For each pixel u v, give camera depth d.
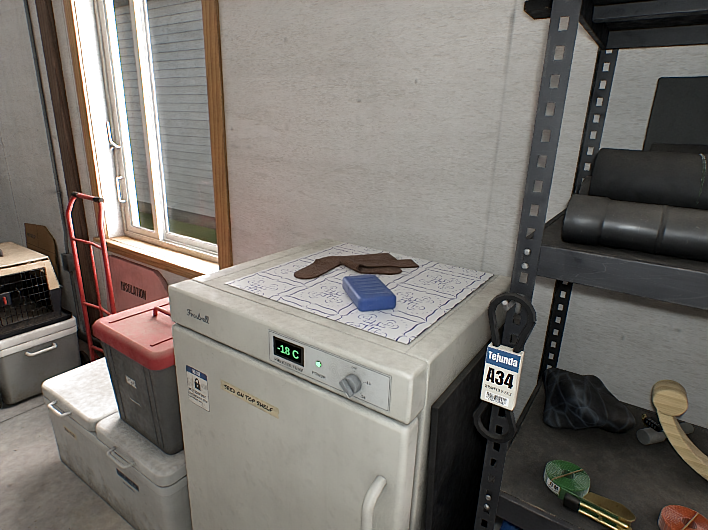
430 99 1.351
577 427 1.019
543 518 0.825
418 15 1.312
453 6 1.250
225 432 1.119
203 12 1.778
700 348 1.109
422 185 1.434
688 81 0.898
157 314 1.711
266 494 1.079
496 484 0.863
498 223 1.323
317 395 0.890
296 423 0.949
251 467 1.089
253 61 1.714
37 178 3.068
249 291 1.094
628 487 0.898
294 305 1.020
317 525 0.992
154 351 1.450
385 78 1.419
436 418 0.858
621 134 1.097
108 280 2.256
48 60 2.522
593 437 1.041
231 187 1.957
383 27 1.382
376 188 1.535
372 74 1.441
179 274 2.323
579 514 0.831
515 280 0.747
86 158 2.585
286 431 0.975
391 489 0.834
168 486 1.539
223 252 2.068
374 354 0.820
